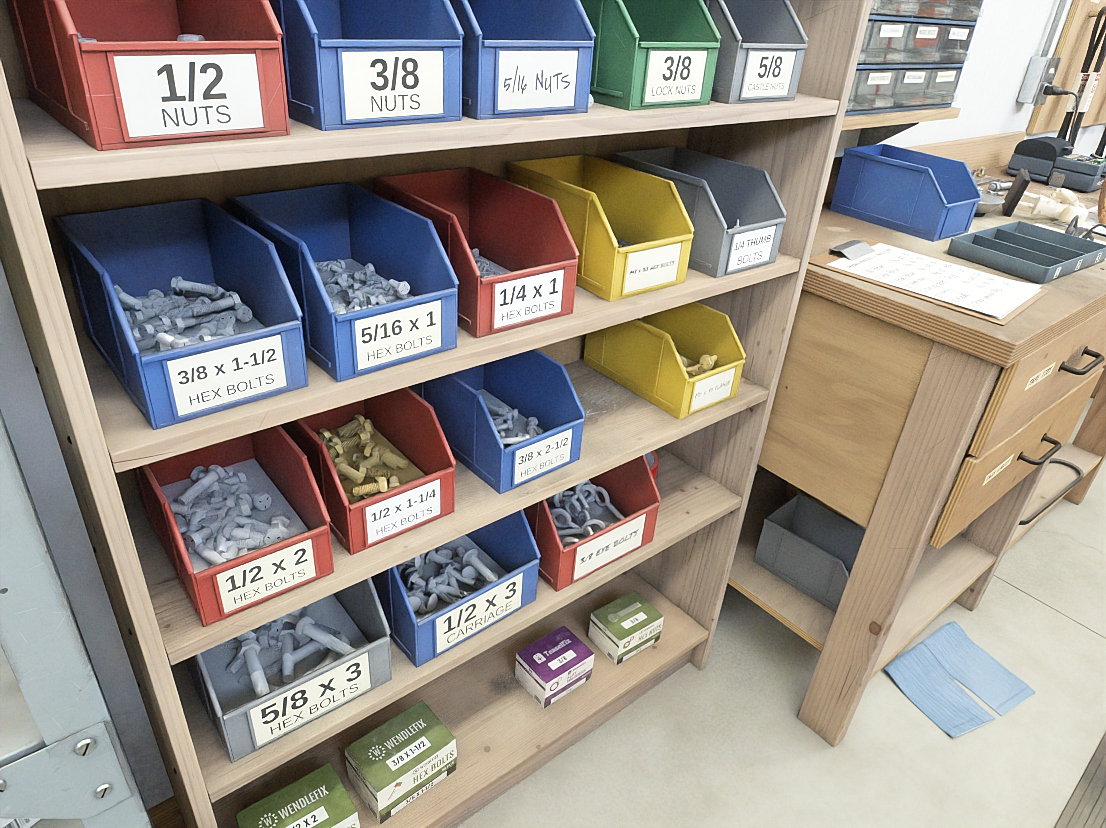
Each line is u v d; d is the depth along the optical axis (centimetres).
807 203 110.9
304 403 68.8
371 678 94.7
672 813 133.1
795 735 148.8
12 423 78.1
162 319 70.9
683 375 111.8
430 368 76.7
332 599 106.4
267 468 91.5
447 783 122.7
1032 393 116.3
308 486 79.6
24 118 58.8
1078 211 153.6
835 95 102.9
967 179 143.3
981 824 134.7
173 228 77.9
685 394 113.4
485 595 102.7
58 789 46.8
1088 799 139.7
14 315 73.9
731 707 153.7
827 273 118.7
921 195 137.8
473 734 130.9
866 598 130.8
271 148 57.0
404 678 98.1
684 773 140.1
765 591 158.4
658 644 151.5
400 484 92.9
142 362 59.3
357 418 101.8
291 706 88.0
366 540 84.5
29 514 38.6
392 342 73.9
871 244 133.2
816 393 127.7
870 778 141.5
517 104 72.2
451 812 119.4
